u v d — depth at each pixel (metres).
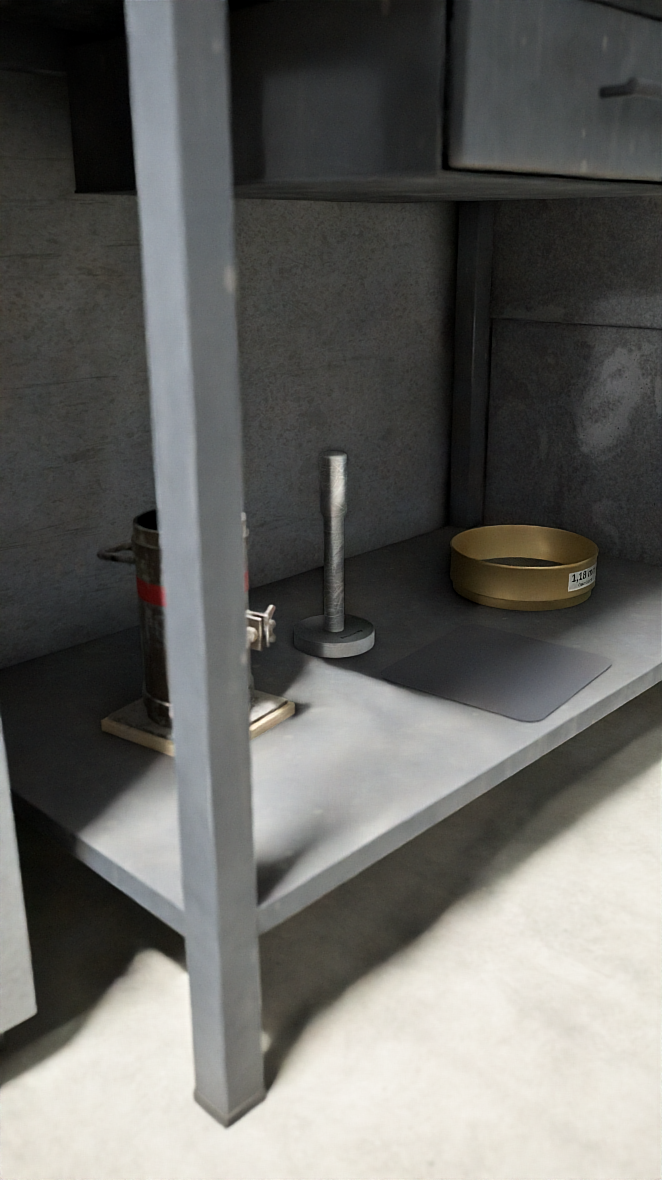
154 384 0.619
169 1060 0.849
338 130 0.795
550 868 1.104
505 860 1.118
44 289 1.133
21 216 1.095
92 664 1.182
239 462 0.638
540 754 1.018
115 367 1.223
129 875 0.798
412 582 1.457
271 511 1.466
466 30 0.703
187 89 0.550
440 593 1.412
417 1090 0.818
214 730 0.675
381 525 1.653
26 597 1.205
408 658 1.190
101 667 1.174
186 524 0.631
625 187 0.937
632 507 1.609
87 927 1.012
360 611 1.346
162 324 0.600
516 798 1.241
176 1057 0.852
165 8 0.534
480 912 1.033
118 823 0.863
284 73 0.820
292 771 0.946
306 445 1.487
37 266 1.121
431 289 1.611
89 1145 0.770
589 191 1.025
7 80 1.051
